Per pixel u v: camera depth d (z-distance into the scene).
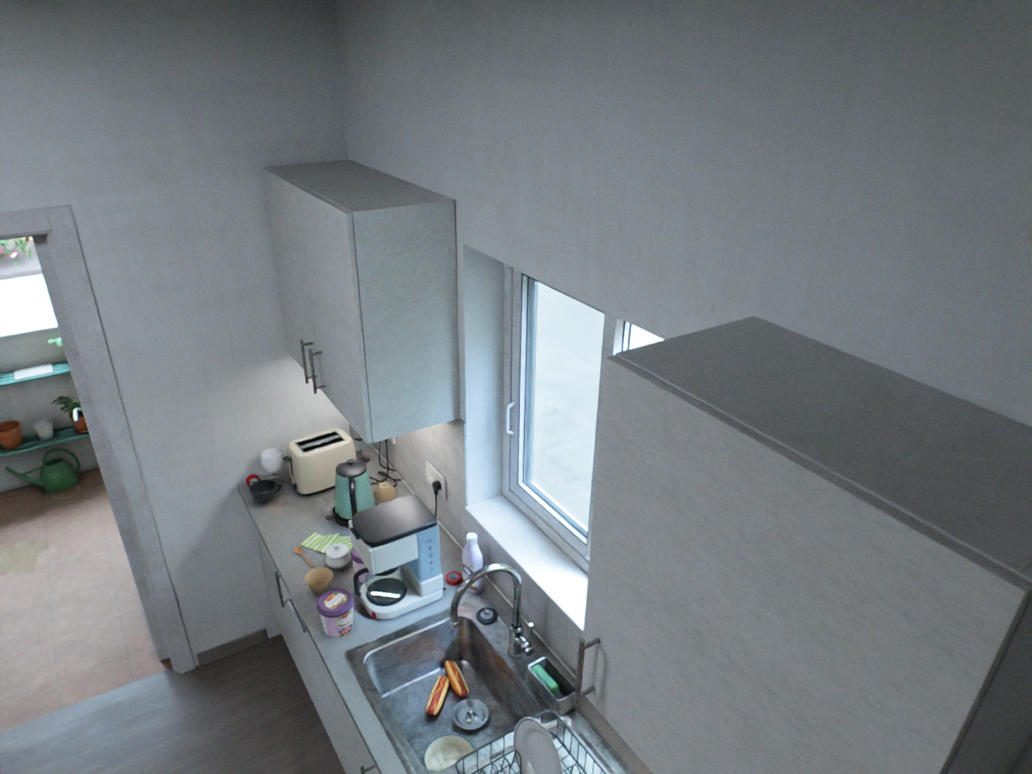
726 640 0.980
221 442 2.869
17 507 4.296
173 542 2.930
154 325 2.551
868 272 1.022
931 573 0.692
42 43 2.057
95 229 2.329
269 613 3.337
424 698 2.252
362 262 1.964
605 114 1.418
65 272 2.321
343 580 2.461
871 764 0.810
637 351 1.079
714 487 0.929
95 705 3.032
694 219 1.285
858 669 0.796
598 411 1.937
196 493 2.899
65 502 4.350
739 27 1.105
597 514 1.186
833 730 0.849
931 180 0.915
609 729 1.938
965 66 0.847
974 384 0.930
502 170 1.791
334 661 2.142
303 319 2.517
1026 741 0.969
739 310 1.246
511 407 2.355
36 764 2.773
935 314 0.953
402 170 2.297
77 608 3.547
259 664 3.252
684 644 1.065
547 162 1.622
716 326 1.174
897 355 1.014
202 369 2.709
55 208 2.234
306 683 2.916
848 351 1.081
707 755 1.081
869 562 0.751
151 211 2.398
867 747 0.810
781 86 1.069
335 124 2.609
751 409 0.916
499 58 1.684
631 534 1.116
